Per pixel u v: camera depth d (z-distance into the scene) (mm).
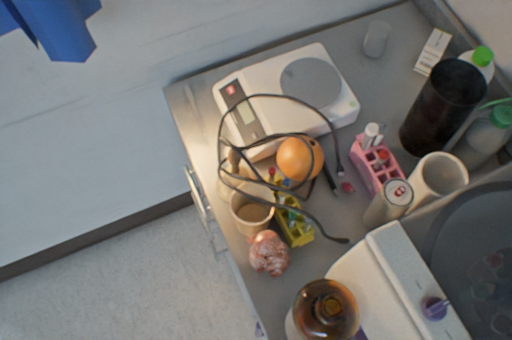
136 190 1432
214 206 887
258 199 787
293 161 844
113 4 801
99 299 1534
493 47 958
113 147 1179
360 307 691
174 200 1605
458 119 790
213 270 1577
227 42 1019
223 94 956
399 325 625
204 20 931
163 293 1543
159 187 1481
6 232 1310
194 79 1016
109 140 1145
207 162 928
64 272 1572
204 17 923
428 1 1060
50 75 878
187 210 1671
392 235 632
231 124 931
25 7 602
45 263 1579
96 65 909
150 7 842
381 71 1026
